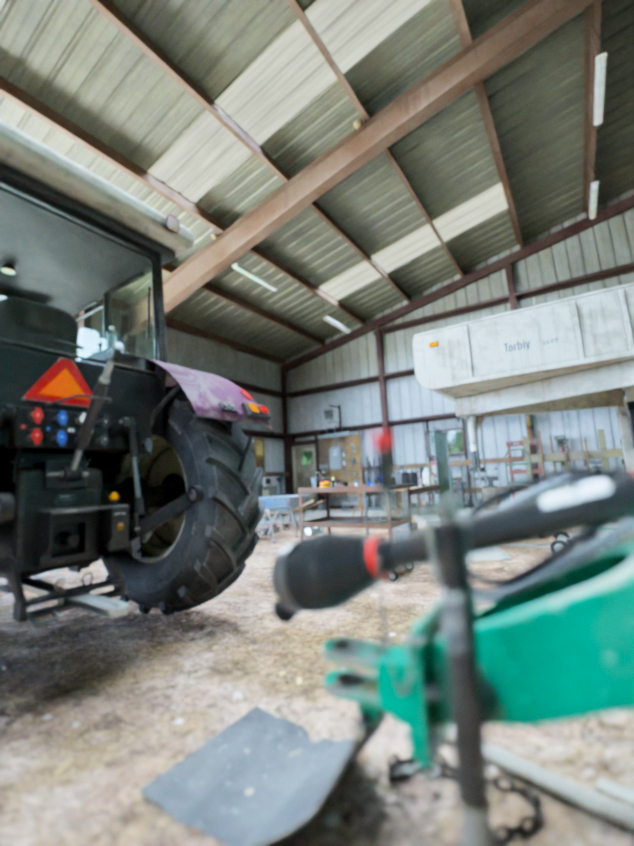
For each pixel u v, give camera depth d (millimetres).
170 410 2640
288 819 963
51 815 1070
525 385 4419
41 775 1233
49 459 2021
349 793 1130
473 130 6357
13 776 1227
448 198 7784
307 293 10025
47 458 2014
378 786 1151
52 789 1172
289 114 5494
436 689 797
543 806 1030
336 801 1102
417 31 4770
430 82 5160
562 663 661
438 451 7612
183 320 9979
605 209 8673
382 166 6710
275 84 5059
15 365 1870
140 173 5754
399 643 2168
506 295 9709
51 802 1119
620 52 5476
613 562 811
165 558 2593
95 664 2064
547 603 698
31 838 990
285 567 1050
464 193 7778
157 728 1482
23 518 1779
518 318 4050
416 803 1078
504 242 9641
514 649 716
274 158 6134
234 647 2232
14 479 1747
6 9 3738
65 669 2010
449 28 4803
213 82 4872
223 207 6843
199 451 2449
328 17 4444
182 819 1051
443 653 827
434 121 6062
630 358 3571
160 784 1173
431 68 5255
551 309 3887
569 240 9207
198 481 2409
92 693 1762
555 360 3829
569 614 660
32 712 1608
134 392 2397
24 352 1910
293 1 4031
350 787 1153
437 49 5052
